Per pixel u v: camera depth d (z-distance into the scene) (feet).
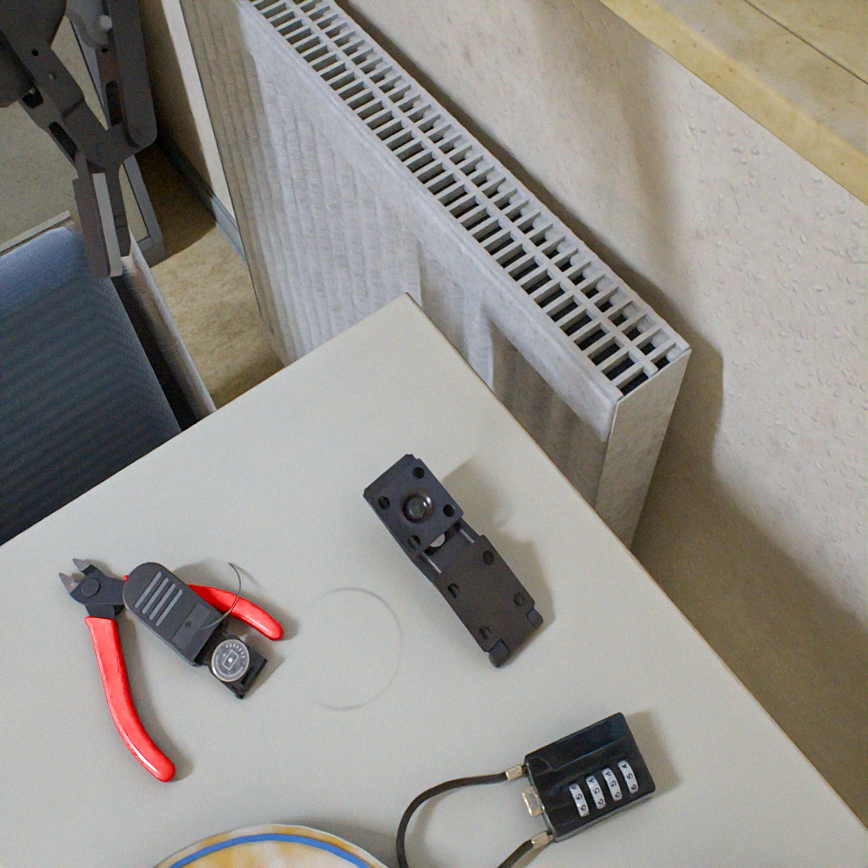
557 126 2.155
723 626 2.615
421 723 1.519
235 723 1.529
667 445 2.409
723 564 2.453
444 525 1.618
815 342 1.770
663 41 1.554
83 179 1.203
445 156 2.274
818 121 1.372
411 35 2.539
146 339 2.002
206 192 5.419
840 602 2.095
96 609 1.626
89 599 1.627
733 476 2.219
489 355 2.341
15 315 1.656
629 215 2.080
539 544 1.681
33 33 1.113
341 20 2.577
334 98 2.402
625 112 1.925
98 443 1.917
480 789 1.462
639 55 1.810
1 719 1.546
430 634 1.598
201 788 1.477
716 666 1.554
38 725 1.539
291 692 1.553
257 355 5.024
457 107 2.510
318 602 1.635
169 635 1.570
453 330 2.423
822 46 1.460
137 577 1.606
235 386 4.920
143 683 1.569
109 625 1.593
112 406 1.891
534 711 1.523
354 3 2.740
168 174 5.795
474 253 2.122
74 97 1.149
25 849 1.440
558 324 1.988
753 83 1.433
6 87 1.120
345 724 1.522
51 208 4.692
